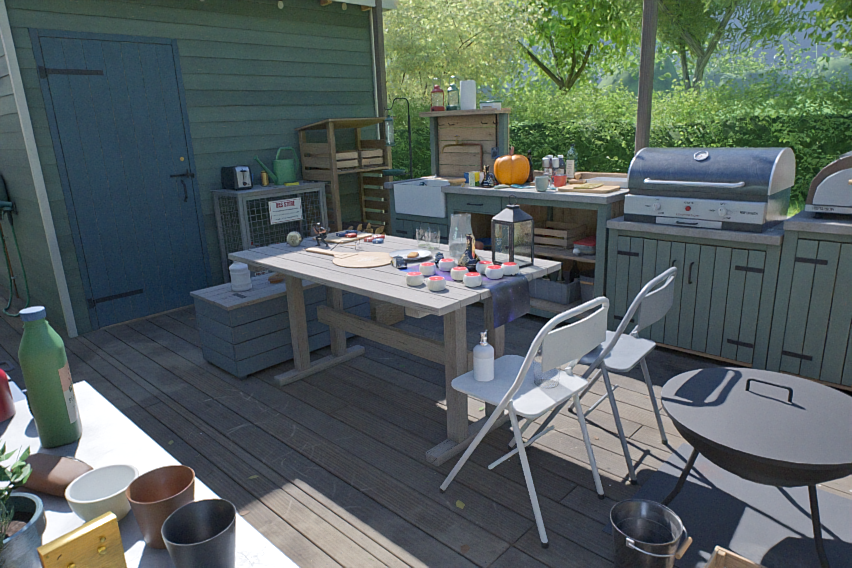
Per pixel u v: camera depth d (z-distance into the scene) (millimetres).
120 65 3985
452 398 2385
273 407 2901
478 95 20679
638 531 1789
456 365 2325
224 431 2689
